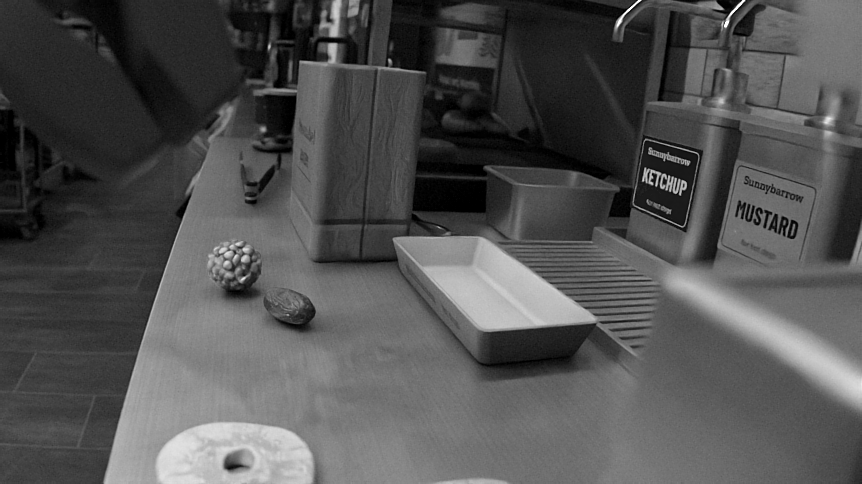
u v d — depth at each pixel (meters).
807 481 0.068
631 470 0.107
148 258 3.066
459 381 0.381
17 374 1.801
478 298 0.514
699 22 0.758
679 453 0.095
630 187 0.900
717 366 0.088
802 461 0.070
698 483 0.089
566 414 0.353
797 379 0.072
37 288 2.496
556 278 0.553
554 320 0.460
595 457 0.311
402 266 0.548
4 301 2.308
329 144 0.538
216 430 0.287
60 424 1.600
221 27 0.153
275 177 0.927
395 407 0.344
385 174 0.567
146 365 0.350
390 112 0.550
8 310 2.236
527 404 0.361
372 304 0.488
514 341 0.396
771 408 0.076
